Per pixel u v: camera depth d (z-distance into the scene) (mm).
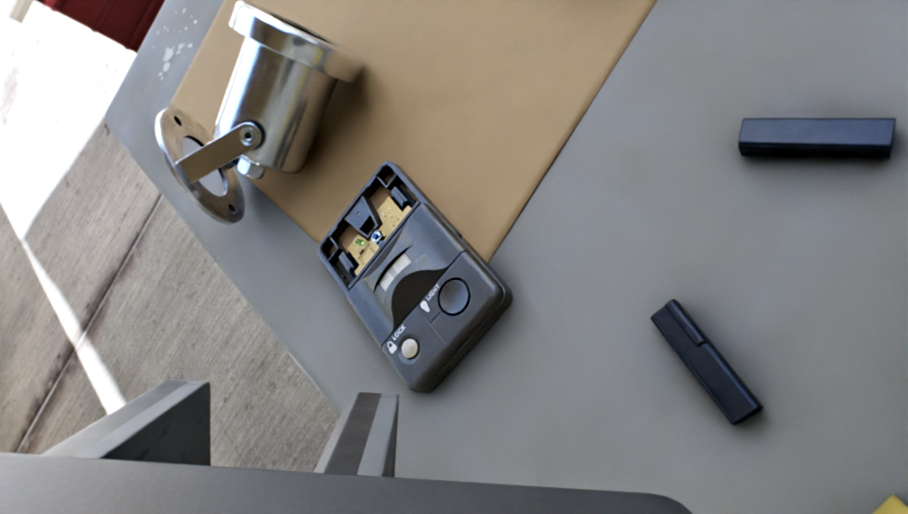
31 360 2107
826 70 280
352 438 90
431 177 388
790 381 264
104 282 1957
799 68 287
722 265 288
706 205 297
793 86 286
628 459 293
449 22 405
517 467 322
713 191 296
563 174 340
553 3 365
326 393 402
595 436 303
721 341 282
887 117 264
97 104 2209
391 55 427
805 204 274
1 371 2205
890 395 245
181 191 530
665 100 318
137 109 595
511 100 367
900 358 246
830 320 261
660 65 323
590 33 348
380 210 399
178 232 1798
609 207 323
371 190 408
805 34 288
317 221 435
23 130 2498
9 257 2345
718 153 299
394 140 411
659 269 303
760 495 262
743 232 286
